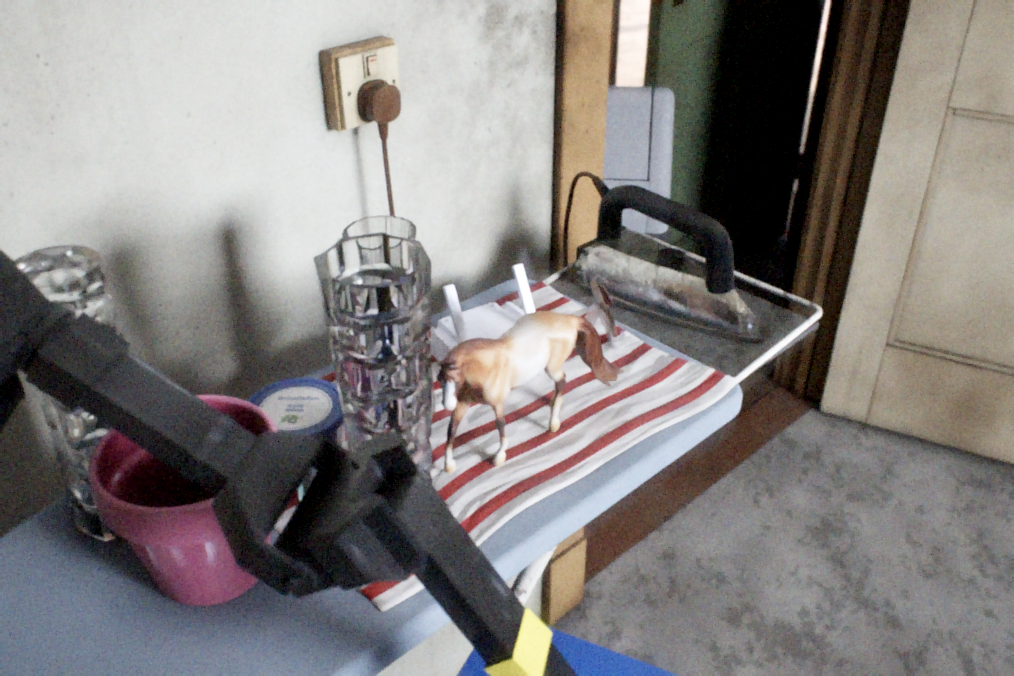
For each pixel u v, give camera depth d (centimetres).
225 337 105.5
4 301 54.4
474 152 120.5
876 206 203.7
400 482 57.9
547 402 97.8
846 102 203.1
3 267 55.2
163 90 89.2
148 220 93.5
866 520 204.8
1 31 77.8
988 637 178.6
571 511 84.7
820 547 198.4
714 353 107.3
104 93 85.5
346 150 106.6
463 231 124.9
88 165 87.2
